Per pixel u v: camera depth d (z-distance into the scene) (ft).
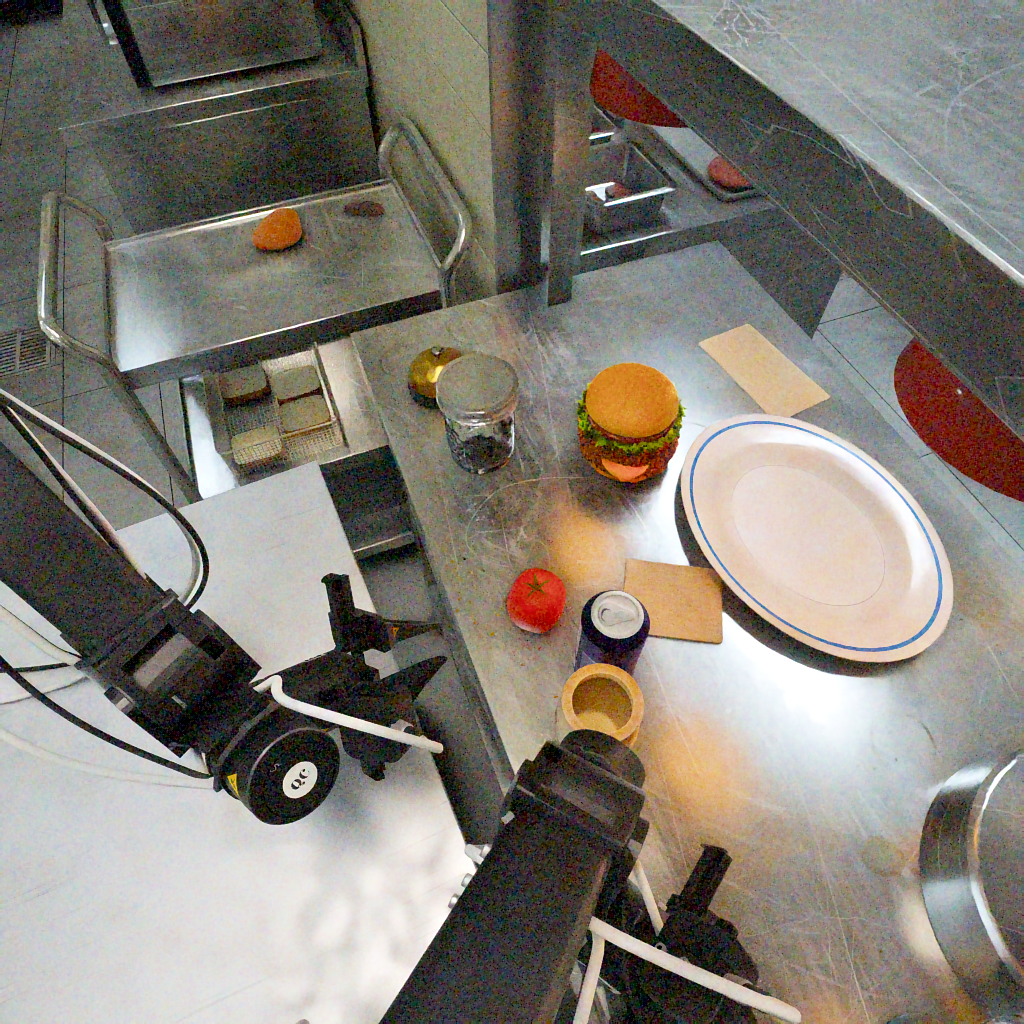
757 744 2.065
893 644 2.174
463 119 3.106
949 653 2.220
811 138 0.834
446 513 2.563
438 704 5.153
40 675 2.147
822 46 0.939
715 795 1.984
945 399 1.090
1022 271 0.648
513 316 3.190
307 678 1.622
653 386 2.379
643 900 1.350
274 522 2.471
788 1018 0.941
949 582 2.293
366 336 3.125
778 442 2.667
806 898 1.828
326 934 1.740
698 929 1.169
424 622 1.939
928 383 1.121
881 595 2.319
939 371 1.101
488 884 0.906
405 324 3.168
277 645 2.199
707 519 2.461
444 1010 0.725
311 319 3.497
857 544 2.440
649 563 2.416
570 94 2.445
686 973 0.960
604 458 2.513
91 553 1.271
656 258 3.430
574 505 2.576
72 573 1.252
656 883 1.856
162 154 4.675
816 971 1.731
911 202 0.729
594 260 3.629
